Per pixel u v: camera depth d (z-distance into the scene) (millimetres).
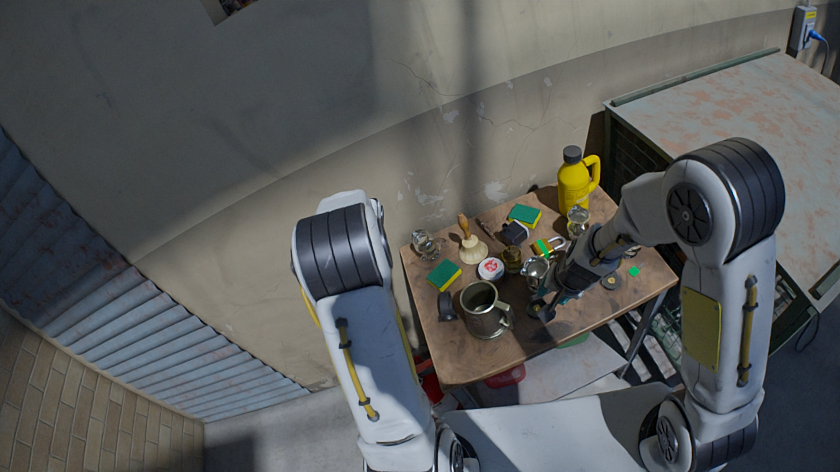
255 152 796
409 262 1054
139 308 1007
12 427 630
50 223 686
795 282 436
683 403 301
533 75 849
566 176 877
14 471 546
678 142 732
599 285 822
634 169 1122
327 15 635
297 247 311
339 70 725
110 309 963
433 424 362
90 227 756
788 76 756
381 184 965
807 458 756
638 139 1094
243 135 758
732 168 195
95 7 438
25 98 467
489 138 952
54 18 402
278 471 1468
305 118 779
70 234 737
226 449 1605
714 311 232
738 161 197
